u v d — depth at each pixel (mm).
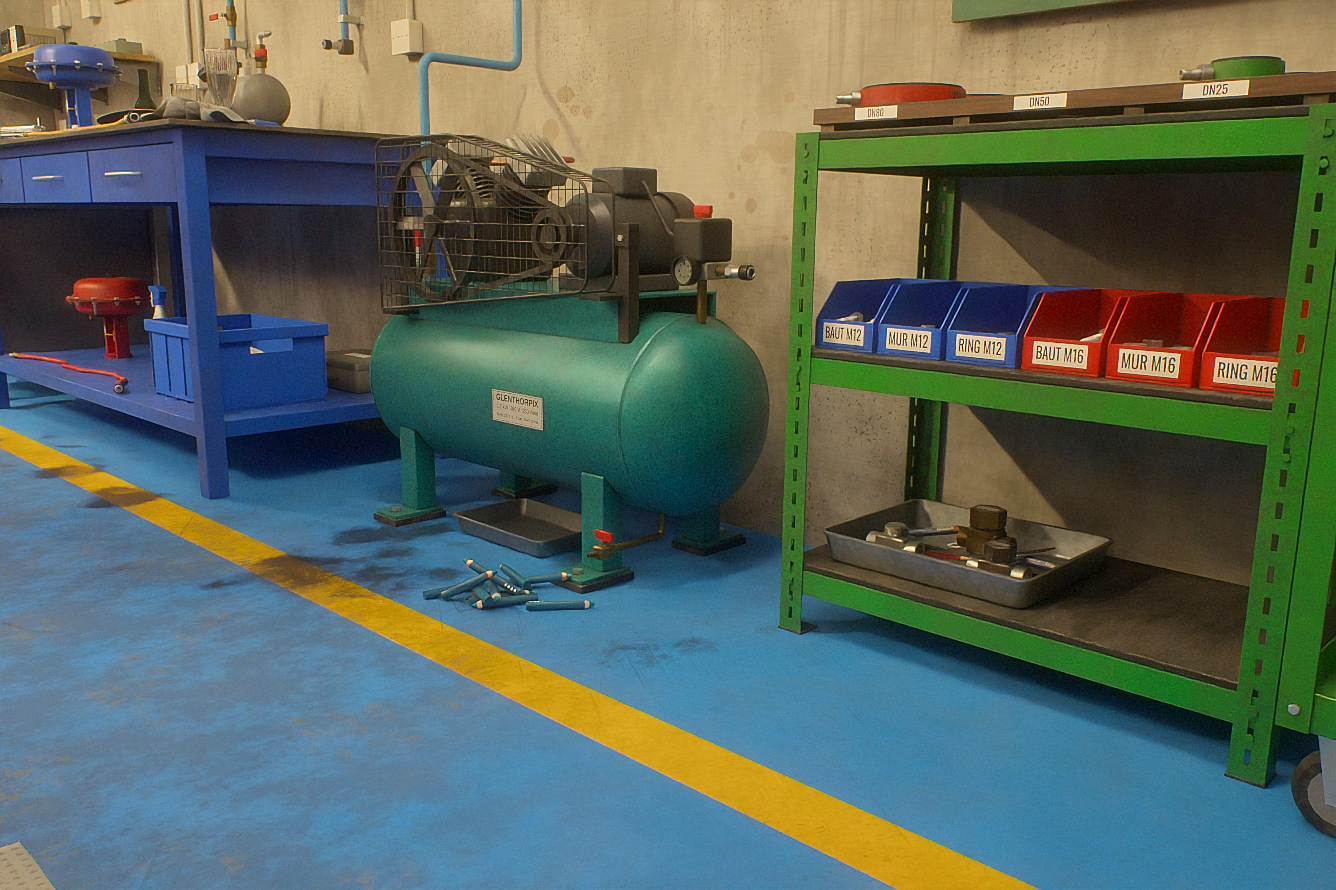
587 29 2491
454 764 1335
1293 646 1155
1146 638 1442
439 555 2157
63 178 2936
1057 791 1288
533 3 2605
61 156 2924
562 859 1140
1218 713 1327
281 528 2331
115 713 1460
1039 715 1486
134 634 1735
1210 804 1263
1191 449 1699
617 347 1926
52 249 3941
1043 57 1774
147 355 3722
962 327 1563
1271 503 1250
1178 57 1633
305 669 1609
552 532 2319
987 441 1939
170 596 1909
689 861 1139
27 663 1619
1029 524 1811
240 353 2669
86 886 1085
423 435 2361
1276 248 1578
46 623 1777
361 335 3357
